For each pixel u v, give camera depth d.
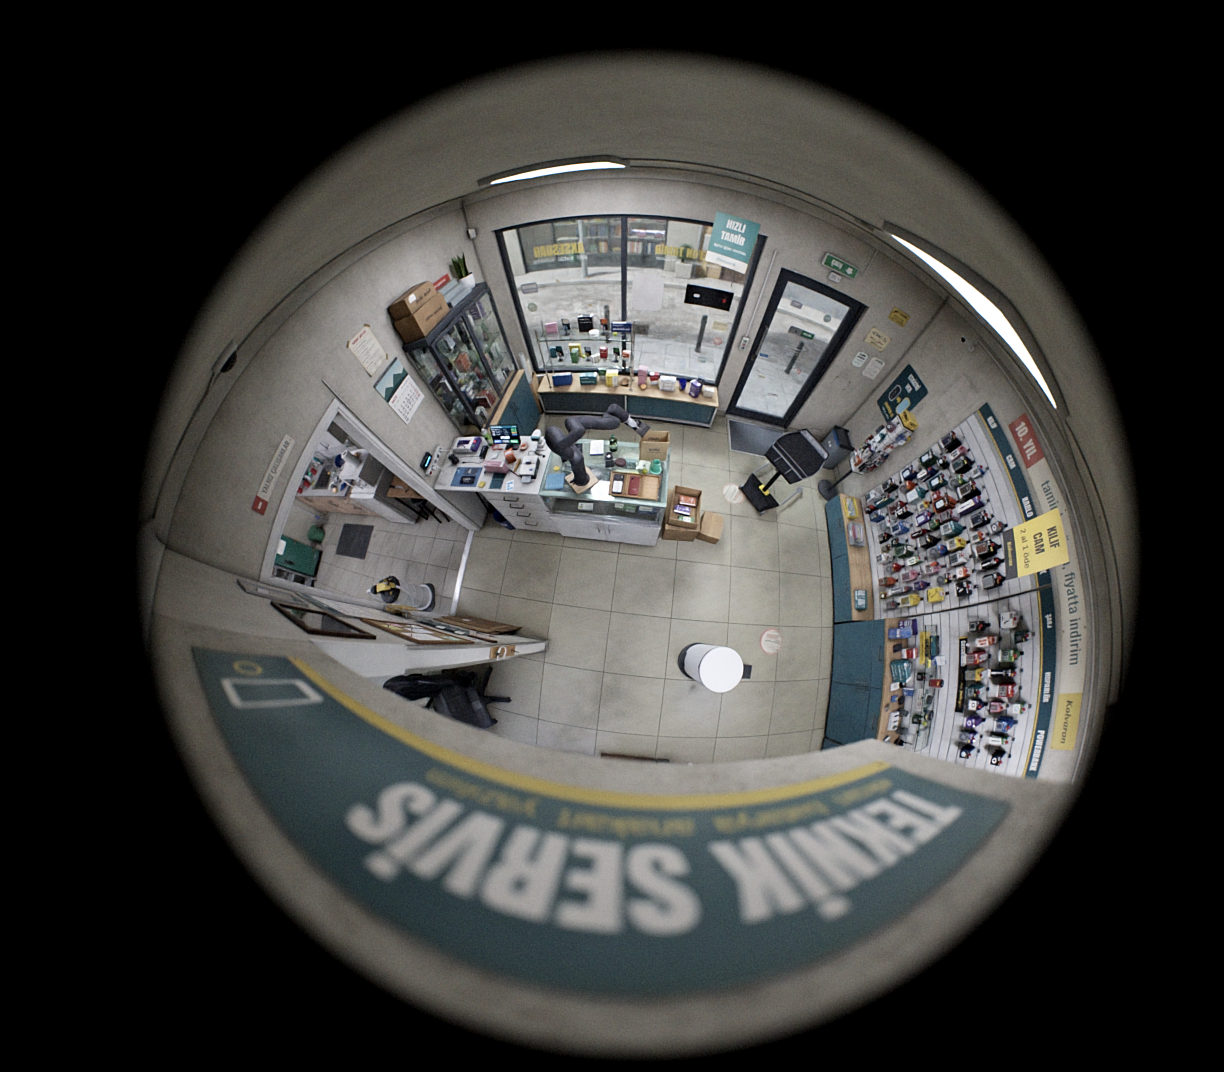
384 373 1.094
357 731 0.179
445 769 0.200
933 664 1.338
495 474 1.990
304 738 0.105
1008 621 0.706
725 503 3.035
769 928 0.052
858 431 2.678
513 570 2.740
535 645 2.171
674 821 0.193
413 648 0.763
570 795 0.223
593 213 1.108
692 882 0.108
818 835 0.137
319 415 0.729
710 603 2.714
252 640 0.165
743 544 2.904
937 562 1.429
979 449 1.004
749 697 2.449
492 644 1.409
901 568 1.983
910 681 1.602
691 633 2.626
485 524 2.873
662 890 0.101
